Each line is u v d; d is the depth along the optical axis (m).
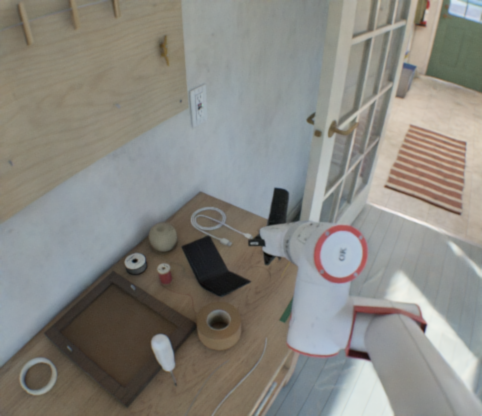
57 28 0.520
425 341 0.347
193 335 0.768
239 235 1.014
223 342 0.720
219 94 1.054
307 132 1.908
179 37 0.787
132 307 0.805
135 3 0.637
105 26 0.603
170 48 0.778
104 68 0.645
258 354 0.735
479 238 2.147
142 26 0.679
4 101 0.493
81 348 0.714
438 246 2.092
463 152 3.015
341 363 1.521
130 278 0.886
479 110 3.910
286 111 1.549
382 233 2.180
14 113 0.518
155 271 0.907
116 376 0.671
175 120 0.924
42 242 0.686
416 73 4.630
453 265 1.968
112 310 0.796
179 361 0.718
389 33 1.342
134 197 0.899
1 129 0.507
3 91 0.484
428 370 0.285
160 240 0.919
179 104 0.889
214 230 1.028
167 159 0.959
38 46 0.505
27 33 0.457
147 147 0.870
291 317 0.491
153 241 0.925
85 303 0.800
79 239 0.779
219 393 0.666
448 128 3.417
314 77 1.695
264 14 1.087
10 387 0.634
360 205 2.231
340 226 0.448
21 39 0.473
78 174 0.711
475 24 3.927
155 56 0.749
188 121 0.975
